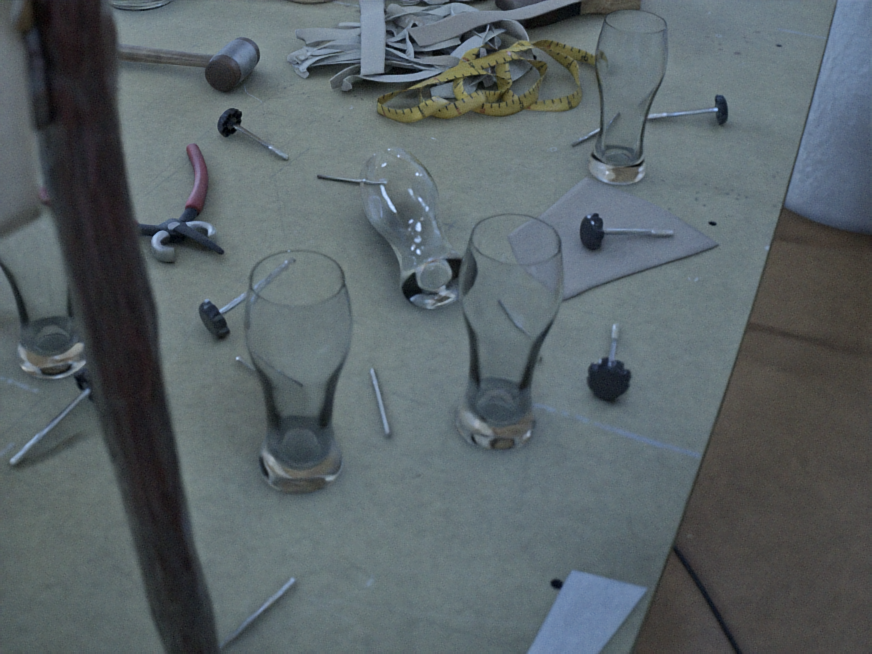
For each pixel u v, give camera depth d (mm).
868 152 2145
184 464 706
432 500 666
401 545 634
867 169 2159
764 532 1529
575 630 565
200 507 671
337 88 1212
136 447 423
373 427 730
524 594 593
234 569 624
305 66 1241
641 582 593
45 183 402
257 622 588
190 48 1329
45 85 373
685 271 869
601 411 728
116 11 1450
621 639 558
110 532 654
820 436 1699
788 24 1317
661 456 684
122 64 1295
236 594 607
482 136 1097
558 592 592
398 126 1125
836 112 2165
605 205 964
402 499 668
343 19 1392
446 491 672
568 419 724
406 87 1207
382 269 899
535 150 1066
